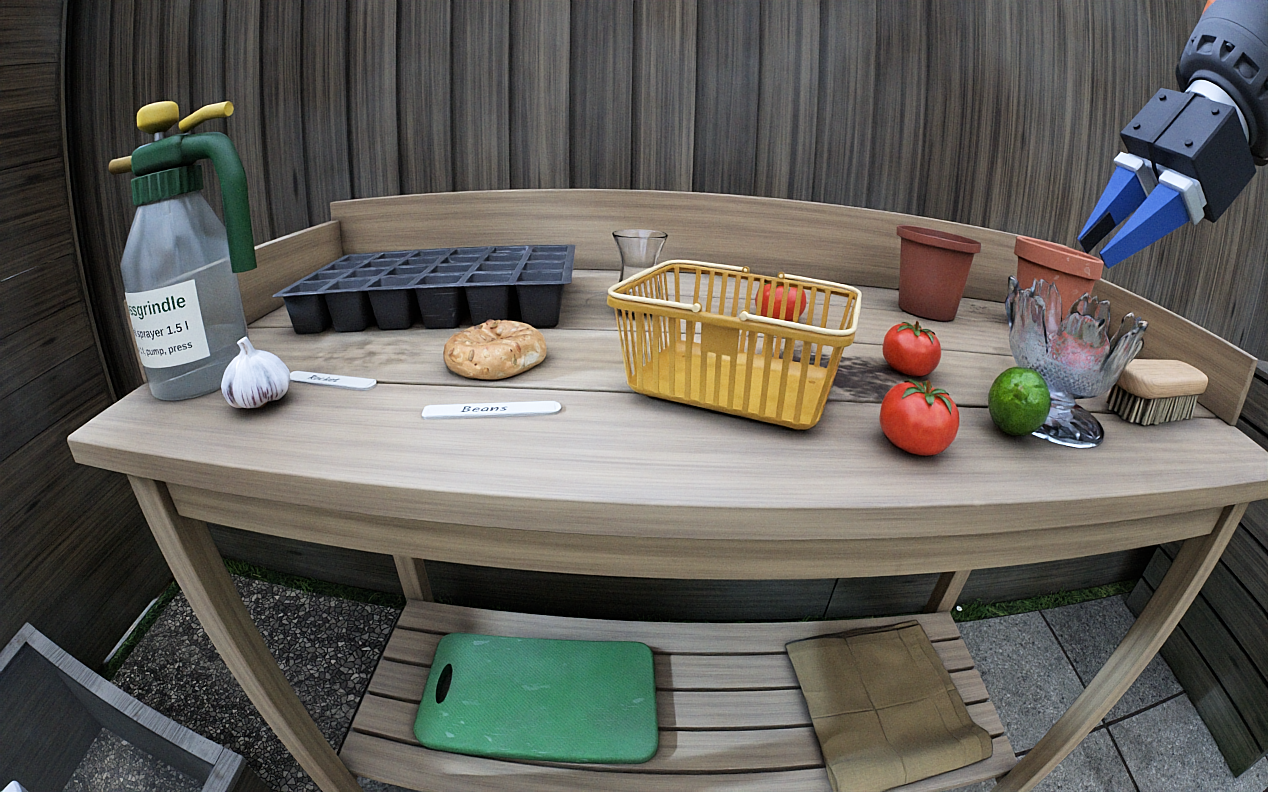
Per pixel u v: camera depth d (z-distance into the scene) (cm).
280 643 110.8
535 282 52.8
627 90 77.9
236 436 34.5
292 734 55.1
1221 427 36.0
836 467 32.5
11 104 54.5
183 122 33.1
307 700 97.5
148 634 103.0
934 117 74.9
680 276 77.6
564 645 93.3
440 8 72.7
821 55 73.2
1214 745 57.2
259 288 60.3
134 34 70.9
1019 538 35.0
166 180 33.6
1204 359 40.8
